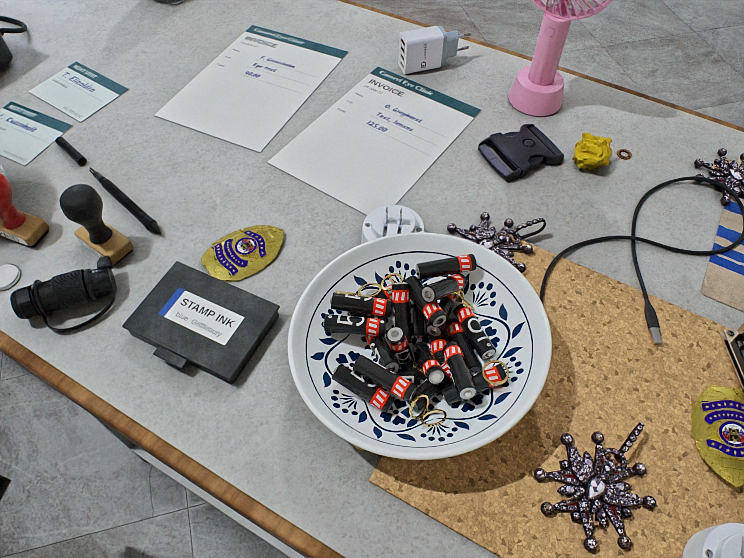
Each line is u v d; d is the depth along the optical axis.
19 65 0.721
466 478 0.417
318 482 0.421
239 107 0.665
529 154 0.599
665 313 0.498
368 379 0.425
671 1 2.523
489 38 2.341
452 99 0.672
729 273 0.527
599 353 0.476
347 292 0.464
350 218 0.568
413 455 0.374
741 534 0.359
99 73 0.709
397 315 0.454
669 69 2.226
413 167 0.607
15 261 0.539
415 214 0.535
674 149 0.625
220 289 0.501
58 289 0.484
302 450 0.434
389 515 0.407
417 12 2.456
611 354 0.475
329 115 0.656
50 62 0.724
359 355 0.465
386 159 0.614
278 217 0.569
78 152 0.612
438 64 0.702
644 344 0.480
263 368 0.474
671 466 0.421
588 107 0.666
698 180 0.590
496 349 0.452
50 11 0.796
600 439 0.425
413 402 0.411
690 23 2.420
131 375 0.470
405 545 0.395
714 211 0.573
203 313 0.486
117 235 0.533
